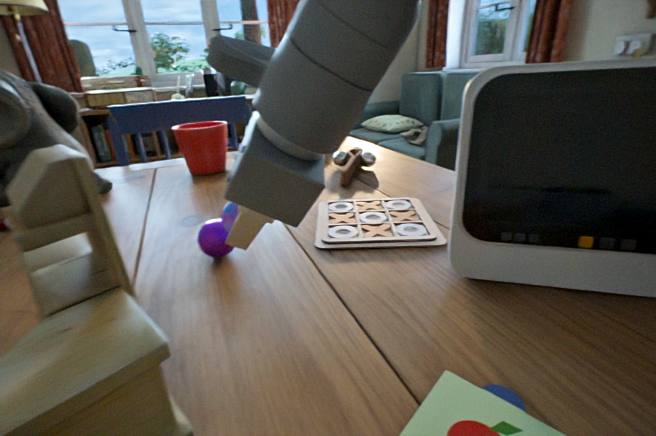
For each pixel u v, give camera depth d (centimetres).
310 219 46.6
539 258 29.5
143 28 257.3
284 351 24.9
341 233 41.5
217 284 33.3
